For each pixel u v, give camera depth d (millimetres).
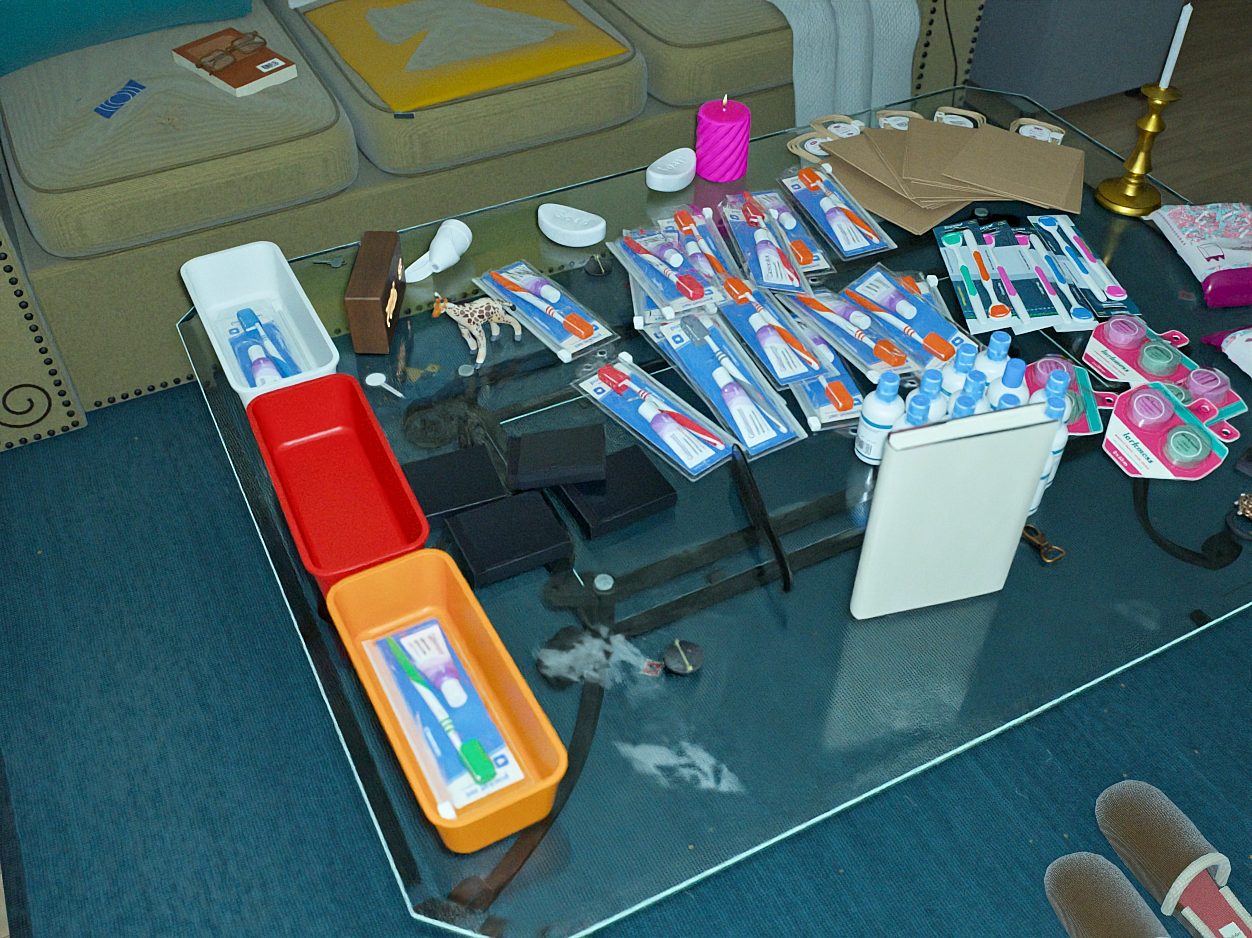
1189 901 1339
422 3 2077
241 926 1335
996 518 1062
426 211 1977
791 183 1652
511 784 986
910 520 1033
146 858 1390
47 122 1790
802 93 2131
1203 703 1559
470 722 1025
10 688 1555
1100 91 2667
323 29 2029
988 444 989
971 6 2197
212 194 1758
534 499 1197
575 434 1248
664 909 1355
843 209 1589
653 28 2053
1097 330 1428
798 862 1397
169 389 1992
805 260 1508
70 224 1689
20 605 1655
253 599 1673
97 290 1796
